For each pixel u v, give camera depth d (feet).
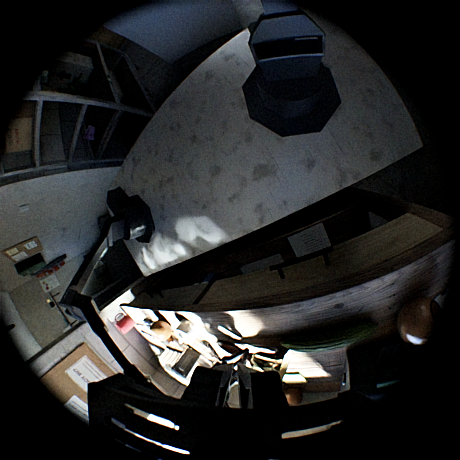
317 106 0.675
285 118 0.798
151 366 2.398
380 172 2.020
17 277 3.582
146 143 1.385
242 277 1.446
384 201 1.034
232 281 1.474
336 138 0.720
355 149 0.684
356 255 0.757
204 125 1.074
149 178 1.524
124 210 1.572
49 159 2.052
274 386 0.186
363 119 0.578
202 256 4.891
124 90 3.195
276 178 1.000
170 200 1.490
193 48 2.475
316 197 0.918
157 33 1.659
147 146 1.393
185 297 1.646
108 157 3.294
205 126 1.074
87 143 3.045
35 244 3.374
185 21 1.484
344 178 0.786
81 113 1.568
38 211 2.511
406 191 1.783
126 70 2.885
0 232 1.510
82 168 2.820
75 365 1.271
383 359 0.363
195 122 1.094
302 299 0.684
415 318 0.257
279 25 0.235
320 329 0.675
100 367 1.602
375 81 0.407
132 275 7.154
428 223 0.415
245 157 1.041
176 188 1.406
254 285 1.196
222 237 1.366
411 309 0.300
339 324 0.610
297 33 0.248
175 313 1.288
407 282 0.373
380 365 0.365
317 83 0.473
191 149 1.199
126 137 3.571
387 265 0.462
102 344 1.916
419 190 1.574
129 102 3.249
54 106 2.072
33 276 4.880
